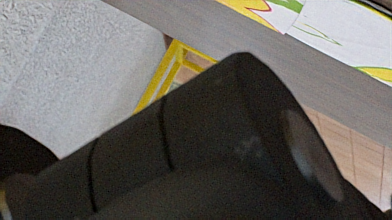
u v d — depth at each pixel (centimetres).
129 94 399.5
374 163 496.2
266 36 25.3
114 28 304.4
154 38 390.0
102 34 291.8
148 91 381.0
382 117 27.6
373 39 19.8
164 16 29.7
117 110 390.2
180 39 32.0
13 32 226.9
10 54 225.8
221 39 28.6
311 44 22.7
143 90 432.5
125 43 334.9
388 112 26.6
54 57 249.7
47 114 274.1
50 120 281.6
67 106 294.6
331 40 21.5
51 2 228.2
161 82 437.9
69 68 272.1
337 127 452.2
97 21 276.7
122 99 388.6
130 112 427.5
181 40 32.1
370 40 19.9
